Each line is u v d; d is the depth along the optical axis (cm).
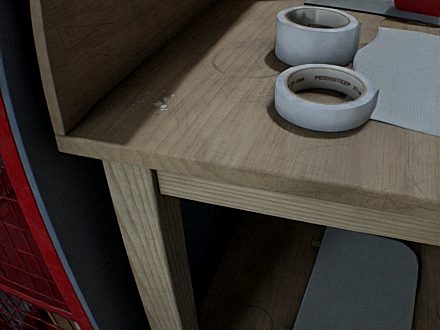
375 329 88.4
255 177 37.0
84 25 37.6
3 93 33.3
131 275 66.3
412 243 110.2
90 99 41.9
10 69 32.5
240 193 45.5
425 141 41.1
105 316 59.1
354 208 43.5
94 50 40.5
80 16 36.5
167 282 57.5
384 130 42.1
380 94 47.6
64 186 45.1
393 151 39.5
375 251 105.1
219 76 49.1
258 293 96.6
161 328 66.7
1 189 76.3
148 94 45.4
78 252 50.0
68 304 55.1
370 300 94.1
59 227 45.2
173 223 54.5
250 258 104.2
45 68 34.4
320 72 46.5
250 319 91.3
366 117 42.4
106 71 43.7
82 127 40.3
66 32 35.2
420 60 56.0
